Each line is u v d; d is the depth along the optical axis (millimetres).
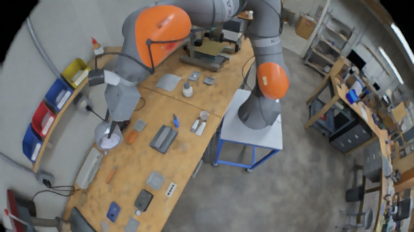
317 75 2490
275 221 1362
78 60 355
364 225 723
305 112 1981
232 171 1589
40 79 211
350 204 1362
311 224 1314
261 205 1441
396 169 946
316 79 2411
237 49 1042
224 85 905
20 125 161
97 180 629
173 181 659
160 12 174
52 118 292
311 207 1407
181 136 751
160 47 232
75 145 569
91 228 495
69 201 548
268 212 1407
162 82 905
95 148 703
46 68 218
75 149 576
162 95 859
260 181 1549
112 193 611
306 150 1717
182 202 1438
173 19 188
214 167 1601
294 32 3632
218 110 822
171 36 220
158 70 962
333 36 1637
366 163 1111
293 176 1573
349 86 1143
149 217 583
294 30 3765
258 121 837
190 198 1459
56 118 308
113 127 356
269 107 739
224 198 1470
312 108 1899
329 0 884
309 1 2448
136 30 188
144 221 573
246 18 1715
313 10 2737
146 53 230
